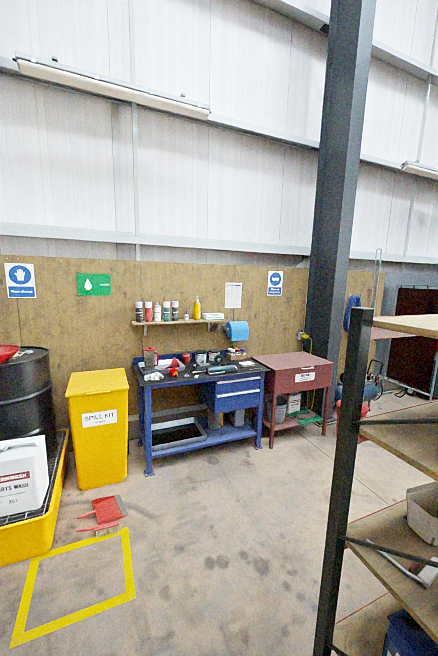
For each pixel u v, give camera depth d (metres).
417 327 0.612
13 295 2.445
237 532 2.022
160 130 2.862
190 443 2.768
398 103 3.978
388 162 3.841
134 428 3.114
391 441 0.703
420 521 0.822
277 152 3.399
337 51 3.170
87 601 1.572
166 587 1.652
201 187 3.123
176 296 3.010
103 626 1.461
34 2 2.328
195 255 3.233
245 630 1.459
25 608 1.531
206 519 2.124
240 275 3.258
